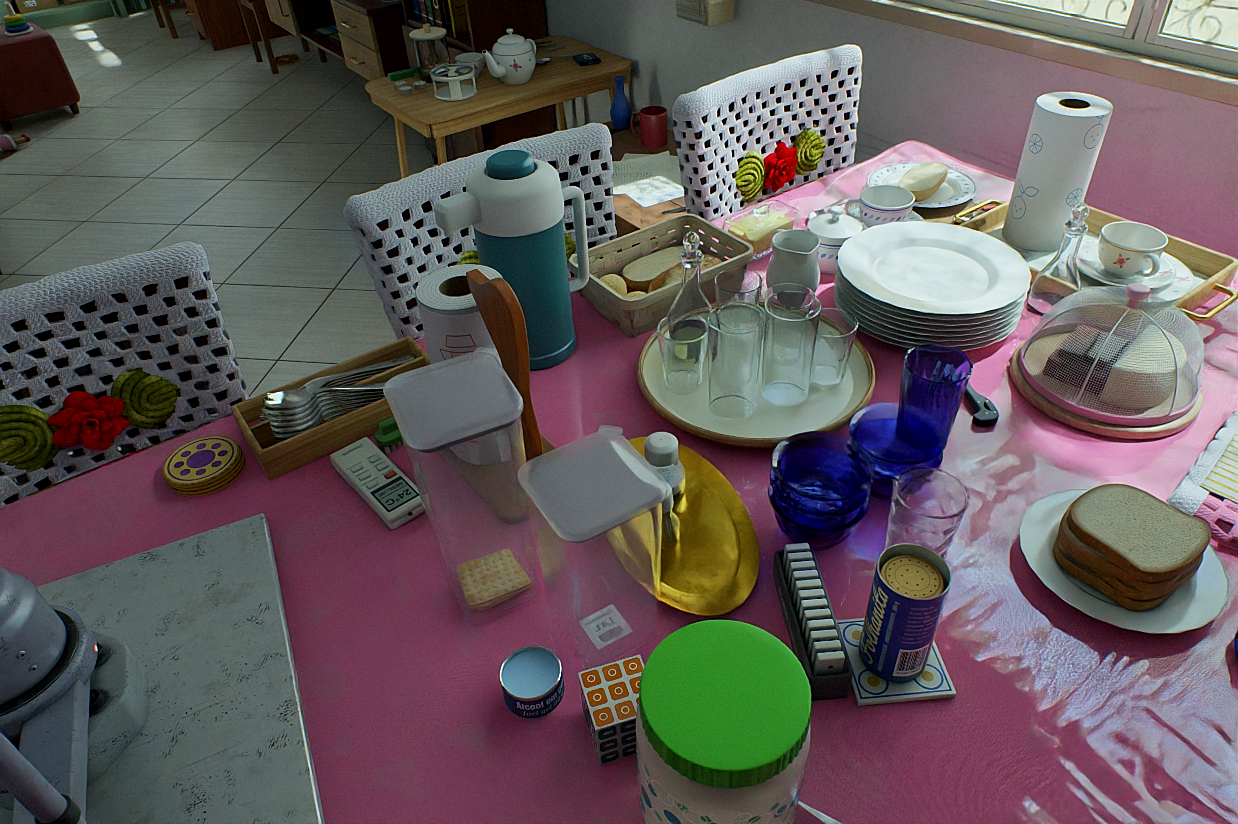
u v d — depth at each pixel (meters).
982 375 1.125
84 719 0.679
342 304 2.818
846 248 1.240
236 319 2.774
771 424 1.049
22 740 0.651
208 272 1.114
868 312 1.169
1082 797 0.689
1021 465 0.990
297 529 0.961
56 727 0.658
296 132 4.069
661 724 0.572
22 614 0.655
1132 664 0.781
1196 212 1.561
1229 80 1.416
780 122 1.604
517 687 0.759
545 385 1.150
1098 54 1.559
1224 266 1.258
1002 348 1.170
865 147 2.124
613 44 2.804
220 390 1.158
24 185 3.713
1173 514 0.837
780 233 1.254
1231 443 0.975
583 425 1.081
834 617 0.793
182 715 0.761
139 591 0.875
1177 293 1.211
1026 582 0.859
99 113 4.406
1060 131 1.238
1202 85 1.444
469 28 2.917
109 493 1.007
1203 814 0.674
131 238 3.266
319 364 2.554
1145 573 0.781
